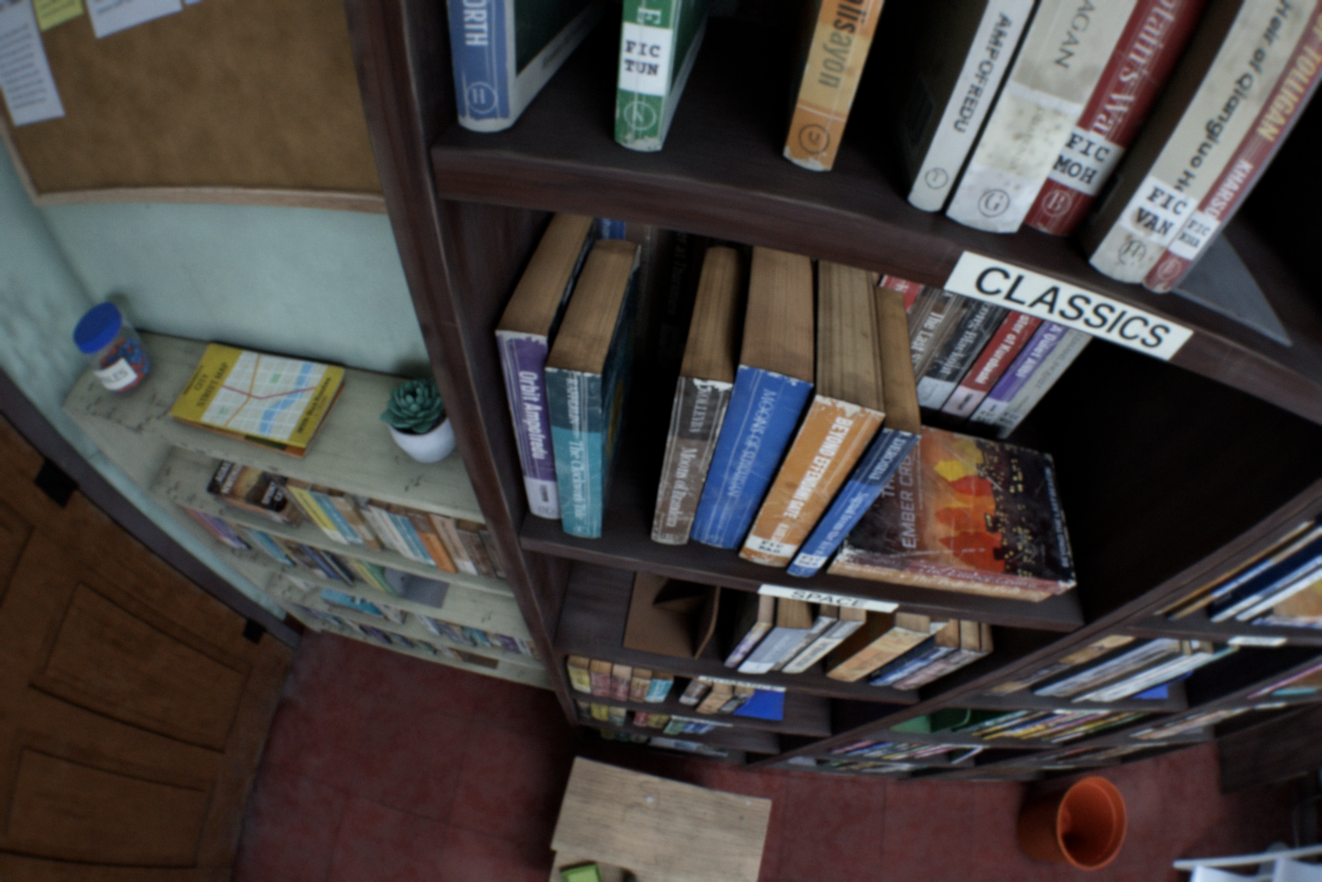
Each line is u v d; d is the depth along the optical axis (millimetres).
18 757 518
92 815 673
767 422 288
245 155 458
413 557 858
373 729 1455
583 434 300
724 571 400
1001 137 147
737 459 319
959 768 1262
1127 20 117
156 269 620
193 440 648
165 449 889
